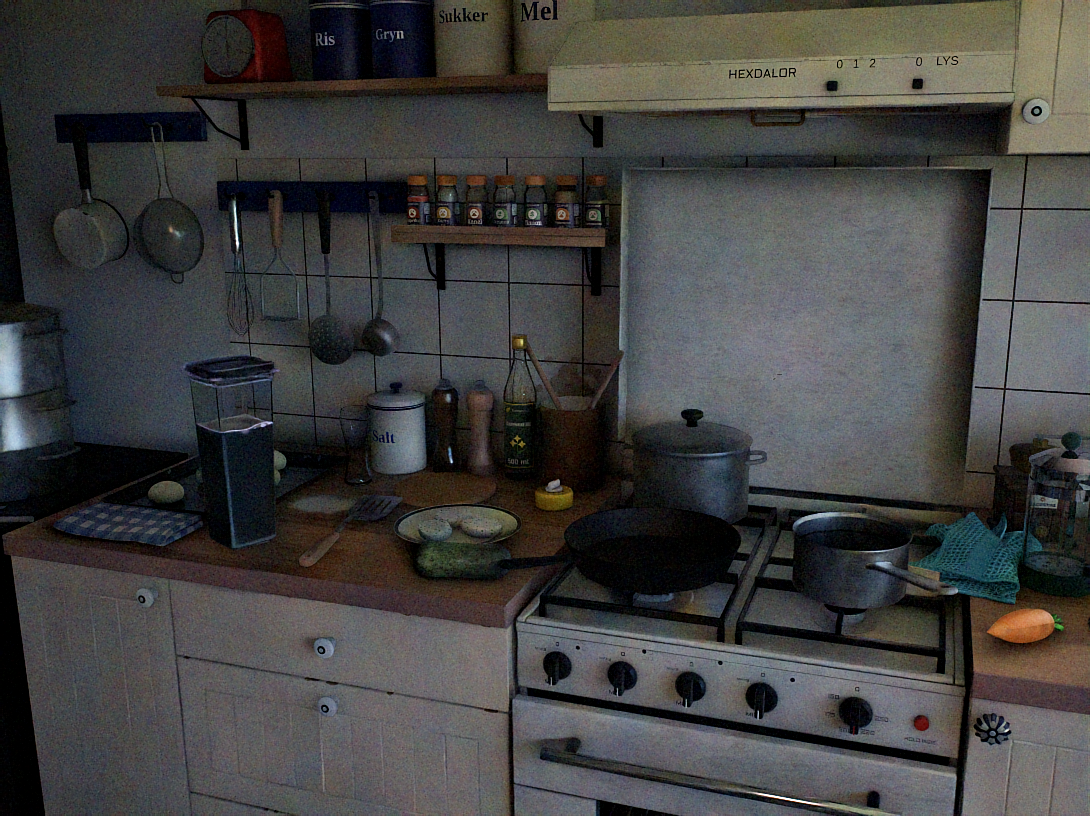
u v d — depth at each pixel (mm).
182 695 1753
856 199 1793
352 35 1957
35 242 2465
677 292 1924
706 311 1913
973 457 1877
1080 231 1742
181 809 1812
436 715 1595
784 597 1609
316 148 2174
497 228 1956
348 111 2132
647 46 1482
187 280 2349
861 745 1410
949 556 1624
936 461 1831
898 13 1423
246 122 2208
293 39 2137
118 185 2354
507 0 1861
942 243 1762
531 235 1939
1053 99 1438
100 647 1790
